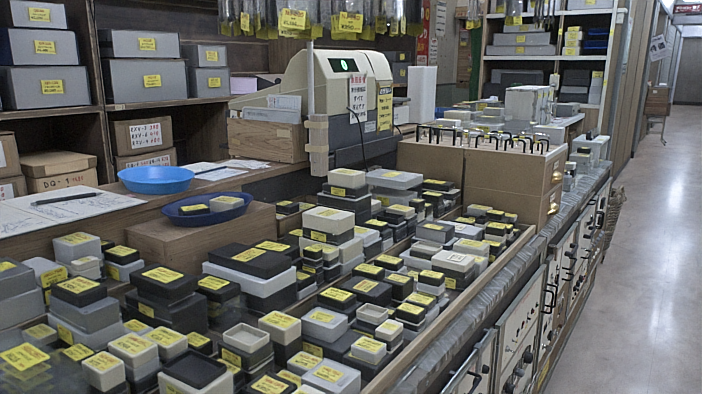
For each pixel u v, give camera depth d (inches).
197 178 50.24
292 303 39.78
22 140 72.14
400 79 136.59
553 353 82.77
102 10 78.90
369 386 31.43
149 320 34.19
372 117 66.53
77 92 65.36
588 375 84.05
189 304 33.79
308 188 61.10
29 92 60.66
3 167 59.36
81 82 65.59
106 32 68.42
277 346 34.61
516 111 84.13
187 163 95.58
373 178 59.43
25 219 36.89
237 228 44.06
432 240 53.53
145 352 28.71
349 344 35.34
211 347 32.81
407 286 42.57
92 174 68.67
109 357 27.82
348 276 45.53
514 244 55.86
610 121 119.63
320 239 45.95
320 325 35.58
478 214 63.82
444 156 67.79
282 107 59.55
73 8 65.94
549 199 66.29
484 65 123.18
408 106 82.85
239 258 38.79
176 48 76.83
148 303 33.89
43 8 60.70
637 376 83.84
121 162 71.84
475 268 48.34
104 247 38.58
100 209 39.44
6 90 60.06
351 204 51.96
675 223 163.22
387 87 68.46
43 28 62.15
